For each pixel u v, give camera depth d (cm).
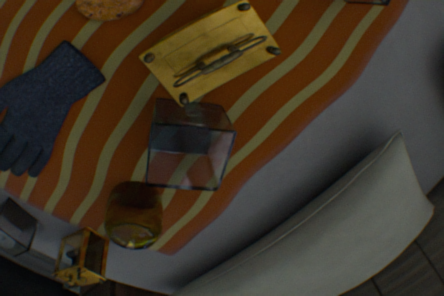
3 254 124.4
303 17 25.4
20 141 26.6
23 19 19.4
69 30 22.0
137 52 25.3
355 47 28.1
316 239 34.1
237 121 32.0
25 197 33.3
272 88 30.2
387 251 37.1
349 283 41.6
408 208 33.2
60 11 20.4
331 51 28.2
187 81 16.3
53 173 31.9
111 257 44.9
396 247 38.1
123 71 26.2
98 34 23.2
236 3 15.8
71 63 23.0
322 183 41.2
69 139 29.5
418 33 27.4
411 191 32.3
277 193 40.6
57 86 24.0
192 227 41.8
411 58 30.0
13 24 19.3
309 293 40.1
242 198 39.9
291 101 31.5
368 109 34.3
